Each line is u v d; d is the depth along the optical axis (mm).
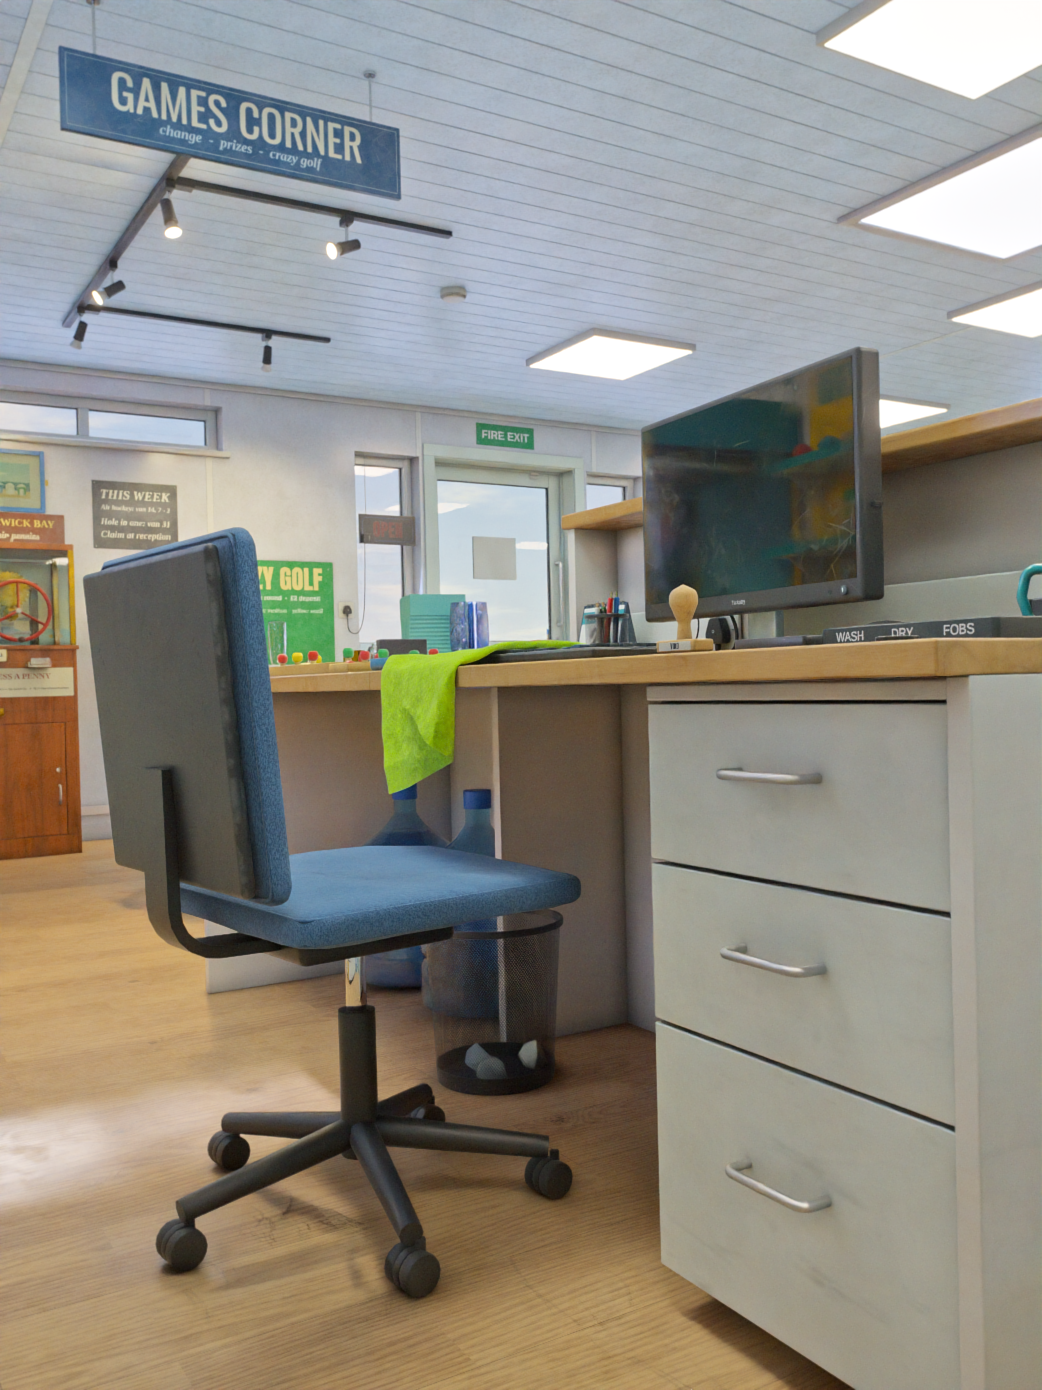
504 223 4193
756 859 1198
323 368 6017
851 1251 1102
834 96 3338
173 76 2873
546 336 5561
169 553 1390
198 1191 1500
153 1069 2265
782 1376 1216
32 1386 1231
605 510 2319
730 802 1229
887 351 5961
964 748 966
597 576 2463
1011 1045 984
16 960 3239
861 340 5755
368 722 3039
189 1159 1822
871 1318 1083
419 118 3409
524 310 5169
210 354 5720
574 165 3740
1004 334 5722
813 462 1670
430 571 6882
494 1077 2101
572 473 7415
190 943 1460
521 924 2365
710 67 3164
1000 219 4238
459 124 3449
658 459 2014
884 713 1051
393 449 6776
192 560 1331
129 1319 1358
